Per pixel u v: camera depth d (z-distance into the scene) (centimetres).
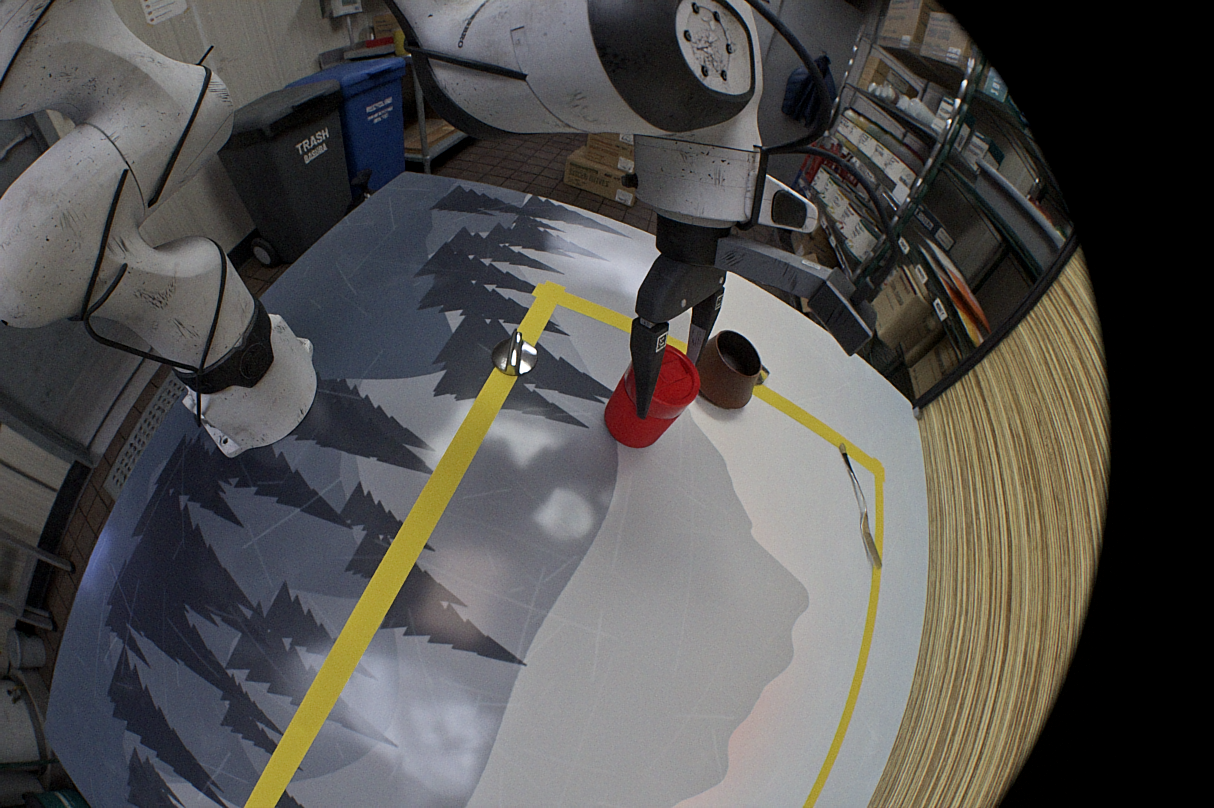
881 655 23.5
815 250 131.7
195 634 31.1
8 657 61.9
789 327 47.2
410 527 36.3
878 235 73.5
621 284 50.1
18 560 79.8
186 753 24.3
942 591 21.1
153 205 17.0
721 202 15.2
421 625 32.3
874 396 41.1
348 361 45.3
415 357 45.0
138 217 16.0
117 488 118.6
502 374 43.5
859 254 85.3
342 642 31.5
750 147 12.3
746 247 16.8
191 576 34.0
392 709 28.7
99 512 114.8
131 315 19.6
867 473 35.4
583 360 44.1
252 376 32.9
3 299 8.2
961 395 24.9
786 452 37.8
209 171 122.6
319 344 46.8
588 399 41.8
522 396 42.2
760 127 183.6
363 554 35.3
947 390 29.3
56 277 11.3
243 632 31.6
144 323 21.2
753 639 28.9
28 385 84.4
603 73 8.3
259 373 33.5
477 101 14.2
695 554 33.7
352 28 127.4
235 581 33.9
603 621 31.7
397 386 43.4
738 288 50.7
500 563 34.6
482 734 27.6
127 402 139.2
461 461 39.1
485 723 28.0
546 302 48.4
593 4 5.9
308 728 27.5
